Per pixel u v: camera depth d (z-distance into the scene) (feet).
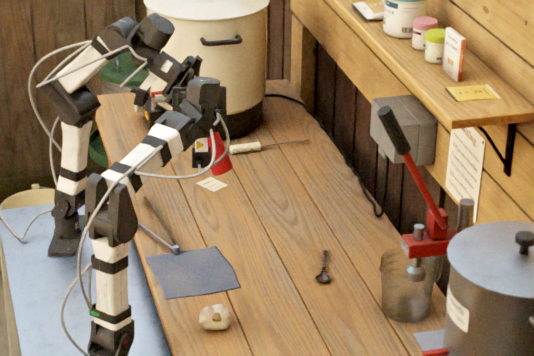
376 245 9.609
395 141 6.746
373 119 9.497
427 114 9.201
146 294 9.397
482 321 5.990
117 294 8.019
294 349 8.313
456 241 6.271
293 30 12.809
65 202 9.867
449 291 6.214
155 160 7.943
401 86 9.775
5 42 14.942
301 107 12.072
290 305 8.809
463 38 7.710
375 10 8.900
